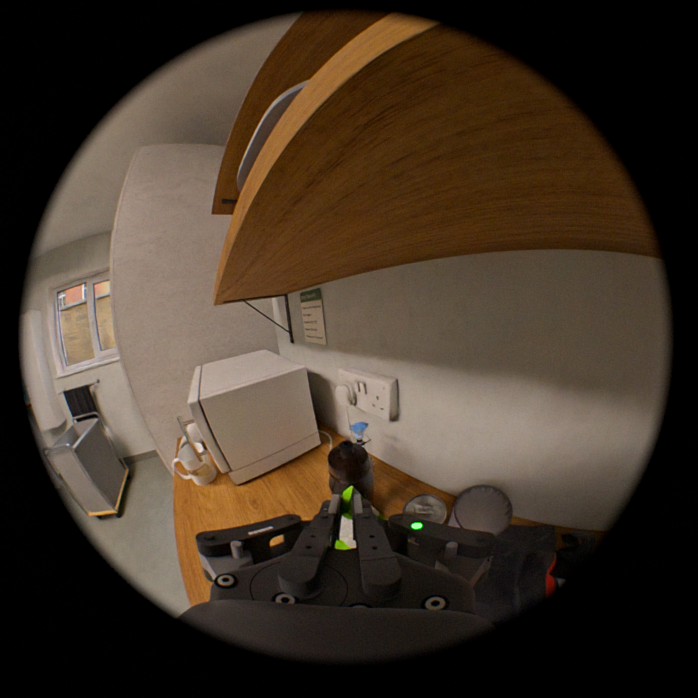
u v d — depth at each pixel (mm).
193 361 559
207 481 316
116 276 308
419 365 308
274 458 400
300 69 84
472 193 67
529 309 161
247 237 110
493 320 202
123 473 600
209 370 470
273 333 789
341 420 536
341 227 123
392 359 351
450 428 275
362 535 51
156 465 988
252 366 487
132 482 644
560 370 134
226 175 321
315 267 257
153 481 790
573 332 116
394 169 57
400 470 382
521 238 114
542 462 142
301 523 68
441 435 290
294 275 297
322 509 91
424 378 304
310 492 338
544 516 108
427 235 144
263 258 170
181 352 525
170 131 294
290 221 101
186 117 272
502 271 179
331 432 573
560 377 134
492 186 56
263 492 327
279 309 722
